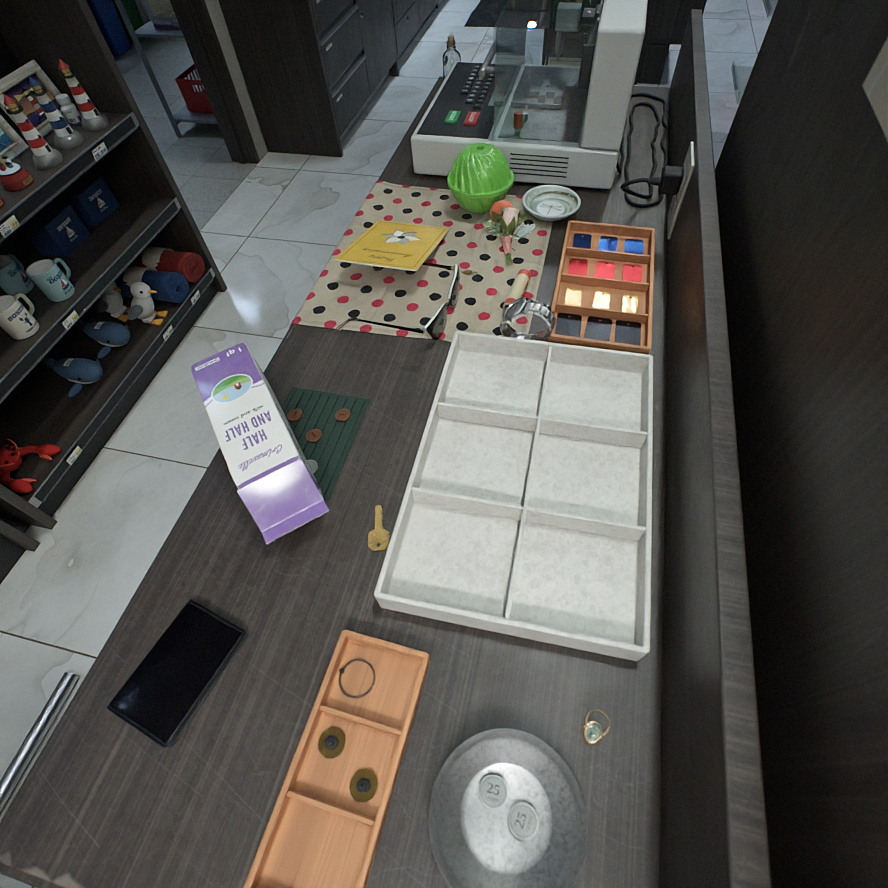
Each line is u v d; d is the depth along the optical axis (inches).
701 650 14.94
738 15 146.87
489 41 144.48
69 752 17.73
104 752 17.68
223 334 81.31
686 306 24.29
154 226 70.29
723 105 116.81
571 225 32.58
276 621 19.96
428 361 27.32
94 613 56.85
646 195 34.19
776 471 16.11
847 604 11.55
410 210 35.35
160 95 113.01
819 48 18.46
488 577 20.37
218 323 82.83
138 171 71.19
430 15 158.23
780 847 12.48
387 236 32.48
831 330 14.27
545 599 19.78
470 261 31.84
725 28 141.95
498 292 30.12
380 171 107.16
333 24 99.86
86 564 60.20
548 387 25.69
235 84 100.59
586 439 23.77
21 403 68.63
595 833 15.83
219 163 112.31
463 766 16.60
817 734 11.81
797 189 18.23
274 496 20.56
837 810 10.73
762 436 17.60
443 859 15.06
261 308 84.39
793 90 20.28
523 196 33.96
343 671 18.50
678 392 23.03
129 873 15.80
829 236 15.31
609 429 22.83
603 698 17.93
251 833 16.22
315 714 17.36
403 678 18.41
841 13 17.12
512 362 26.74
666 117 41.32
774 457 16.42
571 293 29.46
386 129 117.58
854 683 10.88
